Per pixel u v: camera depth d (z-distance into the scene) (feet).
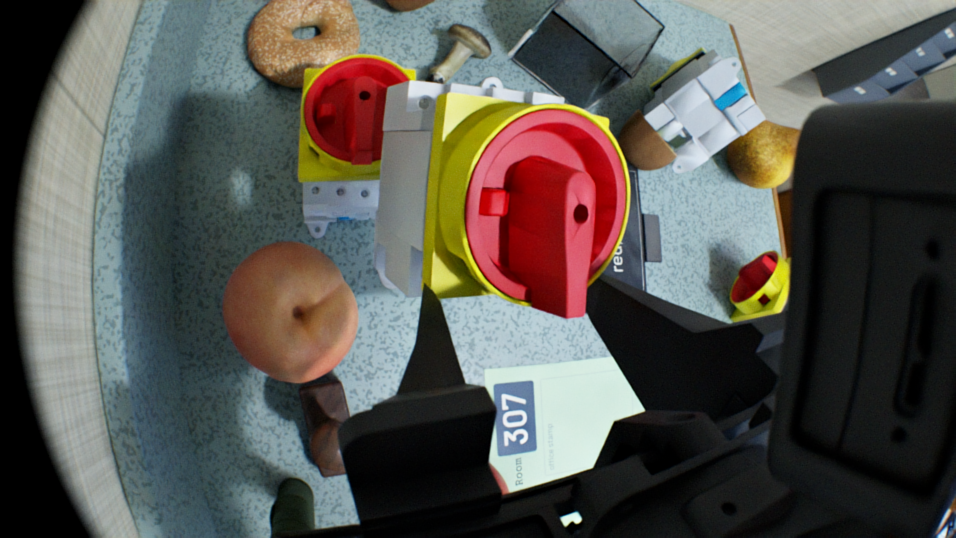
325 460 0.702
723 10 1.621
